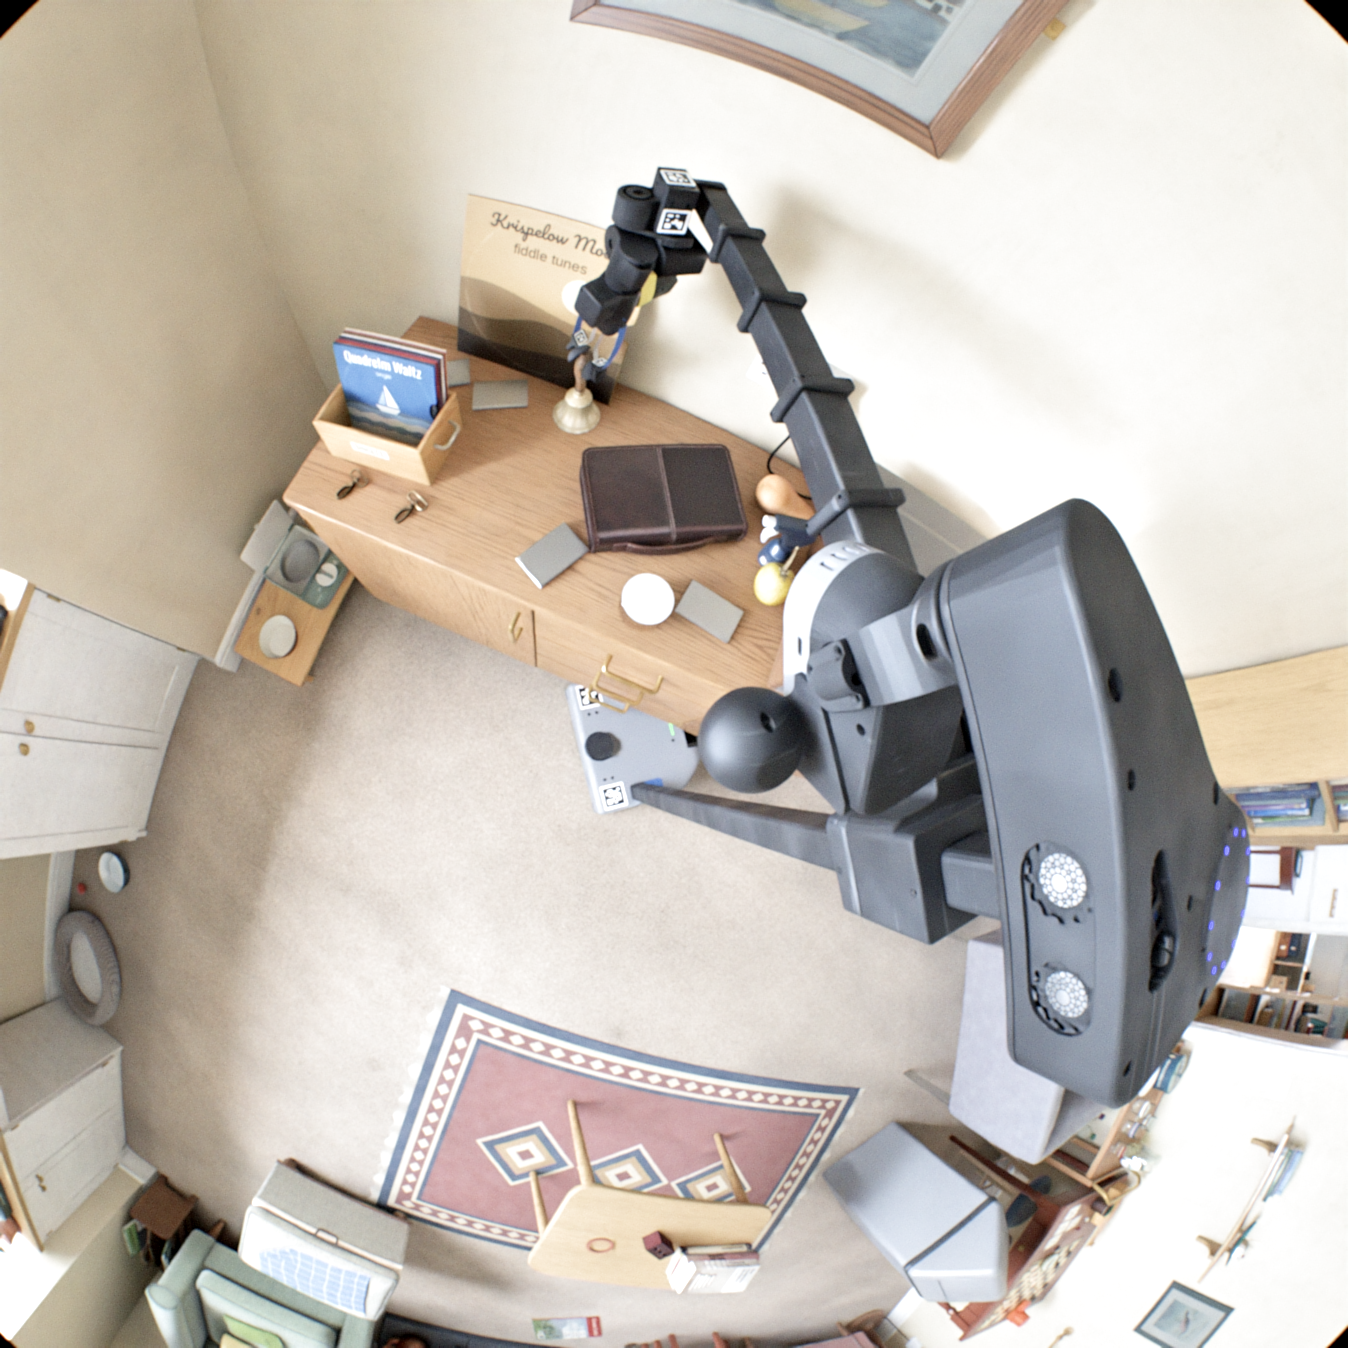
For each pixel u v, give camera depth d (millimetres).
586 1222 830
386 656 1346
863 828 308
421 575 834
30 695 524
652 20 225
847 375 661
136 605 733
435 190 497
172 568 818
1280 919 1667
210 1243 591
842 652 177
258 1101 983
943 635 146
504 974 1292
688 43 249
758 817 528
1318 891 1432
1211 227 184
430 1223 1033
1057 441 584
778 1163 1362
